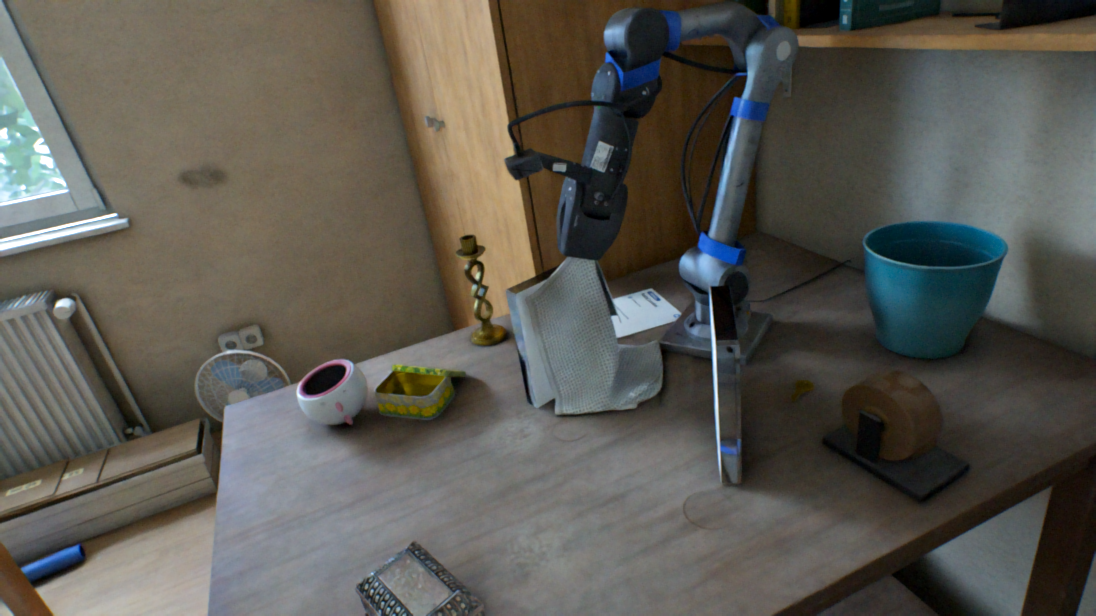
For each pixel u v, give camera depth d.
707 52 1.338
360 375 1.040
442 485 0.882
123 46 1.949
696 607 0.659
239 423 1.103
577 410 0.974
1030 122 0.928
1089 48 0.667
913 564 1.421
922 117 1.077
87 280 2.132
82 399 2.131
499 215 1.488
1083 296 0.933
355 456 0.970
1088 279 0.920
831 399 0.921
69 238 2.032
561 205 0.952
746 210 1.529
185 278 2.244
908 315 0.934
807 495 0.769
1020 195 0.970
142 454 2.089
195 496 2.115
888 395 0.744
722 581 0.681
